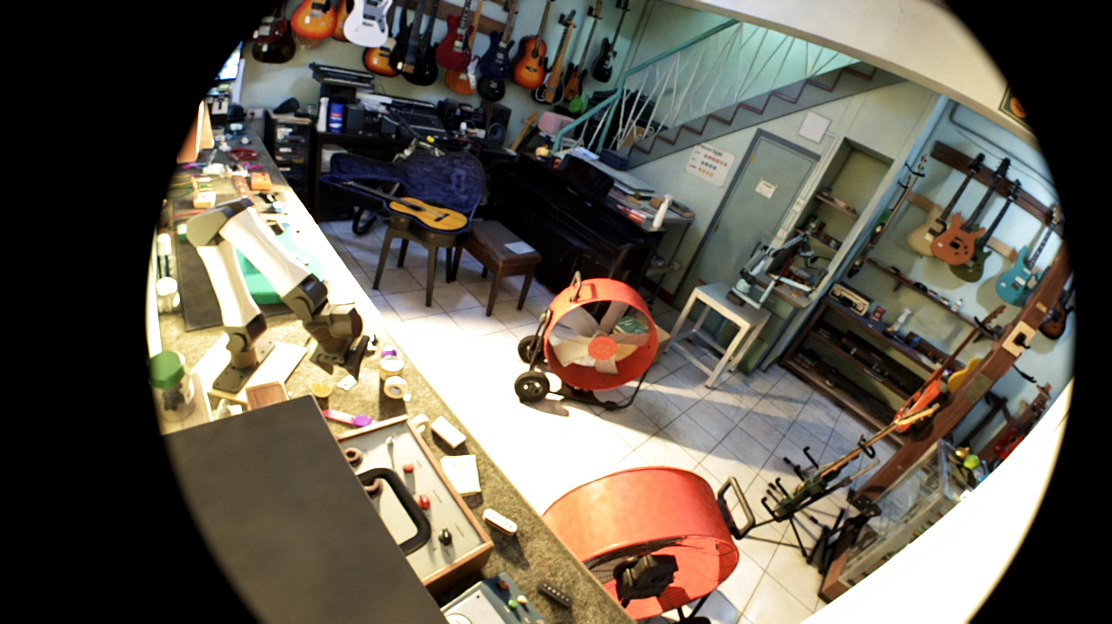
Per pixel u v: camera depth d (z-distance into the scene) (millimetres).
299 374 957
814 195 3275
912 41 1871
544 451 2066
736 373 3513
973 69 1713
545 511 1255
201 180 1466
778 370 3874
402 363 1068
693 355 3497
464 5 2961
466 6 2974
